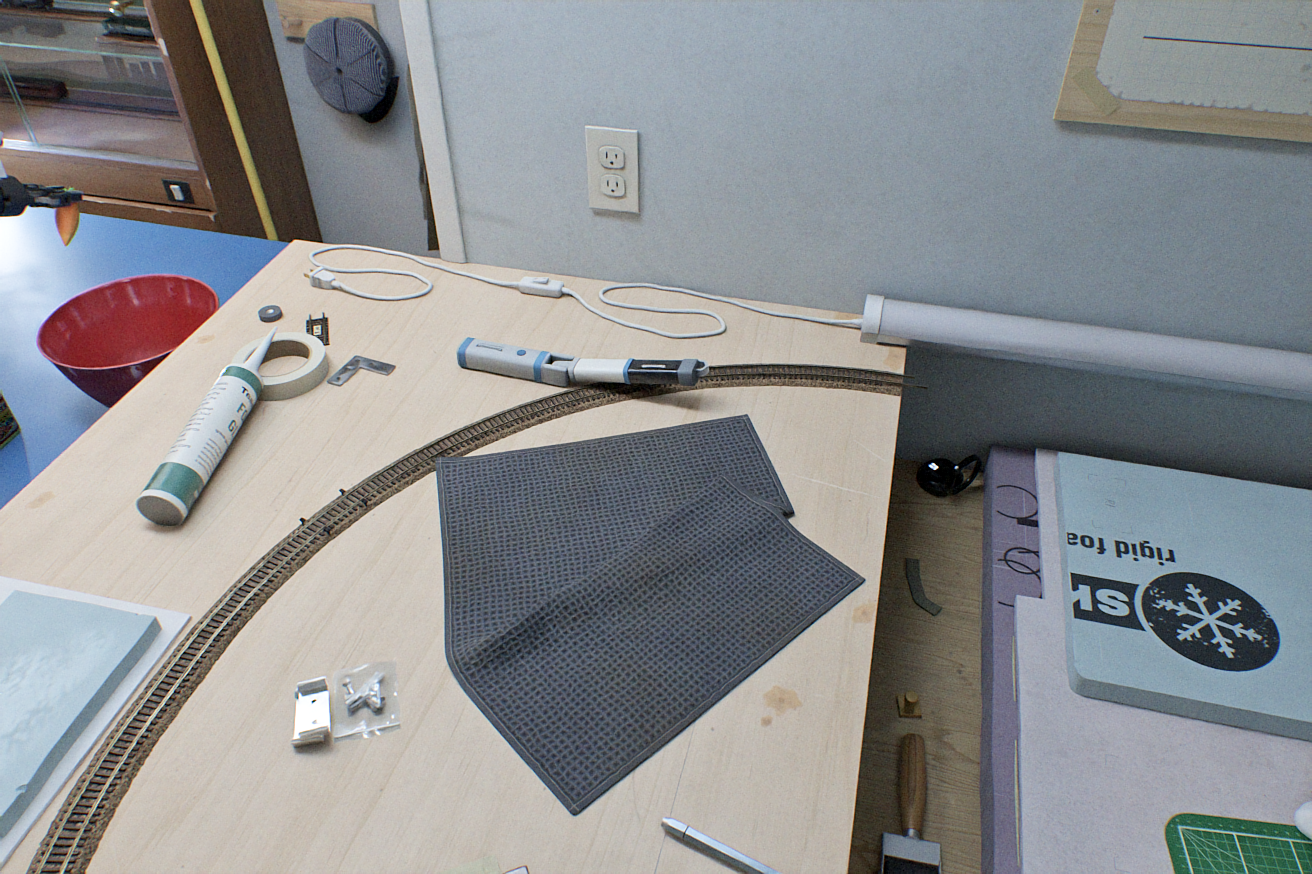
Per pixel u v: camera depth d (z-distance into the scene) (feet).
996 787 3.261
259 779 2.658
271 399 3.916
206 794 2.625
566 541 3.315
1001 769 3.311
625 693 2.852
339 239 9.039
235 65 7.537
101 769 2.666
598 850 2.501
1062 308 4.118
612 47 3.902
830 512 3.425
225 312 4.416
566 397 3.904
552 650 2.970
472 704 2.835
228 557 3.279
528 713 2.802
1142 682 3.409
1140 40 3.397
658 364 3.812
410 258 4.757
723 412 3.852
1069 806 3.166
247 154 7.498
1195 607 3.660
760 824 2.552
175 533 3.365
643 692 2.854
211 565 3.252
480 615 3.075
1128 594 3.709
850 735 2.751
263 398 3.914
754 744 2.731
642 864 2.473
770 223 4.210
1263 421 4.211
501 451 3.681
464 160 4.394
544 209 4.449
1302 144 3.494
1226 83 3.414
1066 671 3.565
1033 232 3.943
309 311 4.419
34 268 6.807
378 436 3.752
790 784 2.638
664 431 3.753
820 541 3.320
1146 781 3.231
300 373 3.924
